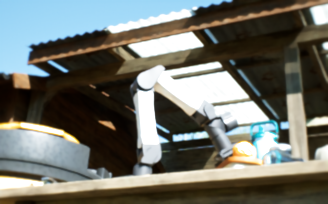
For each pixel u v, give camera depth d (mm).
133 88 1808
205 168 5621
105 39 3475
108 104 4635
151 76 1792
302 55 3798
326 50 3732
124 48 3737
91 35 3562
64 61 3956
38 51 3706
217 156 1792
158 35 3291
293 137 2871
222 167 1529
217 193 1437
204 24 3172
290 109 2953
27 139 2354
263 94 4715
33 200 1683
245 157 1481
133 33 3390
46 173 2331
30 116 3803
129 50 3785
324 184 1324
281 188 1366
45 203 1673
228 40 3636
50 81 3887
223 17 3133
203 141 5732
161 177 1458
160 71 1814
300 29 3167
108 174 2682
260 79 4341
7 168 2284
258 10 3046
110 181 1525
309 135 5279
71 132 4383
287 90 3014
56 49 3635
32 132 2375
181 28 3235
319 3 2890
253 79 4364
